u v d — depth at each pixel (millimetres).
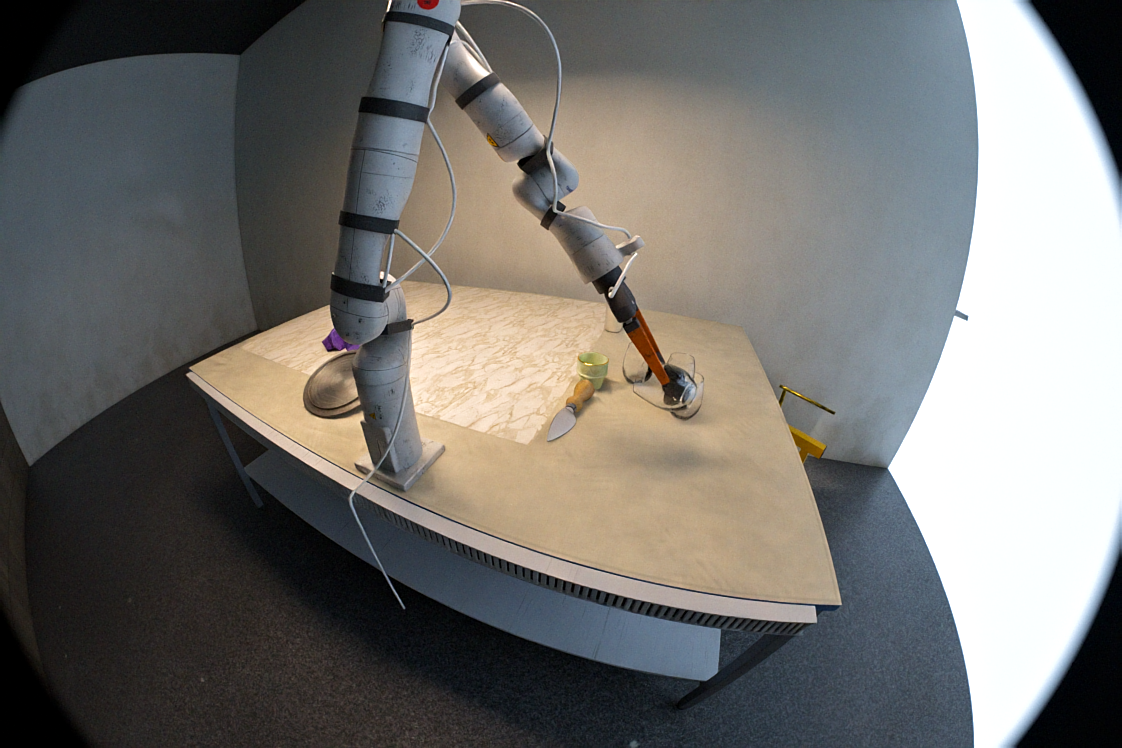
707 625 381
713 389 911
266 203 2410
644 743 586
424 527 492
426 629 902
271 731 433
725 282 1544
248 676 562
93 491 826
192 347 2448
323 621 842
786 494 548
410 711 643
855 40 768
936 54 539
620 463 643
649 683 761
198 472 1286
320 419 707
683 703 648
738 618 359
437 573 892
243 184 2444
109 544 654
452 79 371
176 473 1226
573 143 1512
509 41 1353
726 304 1583
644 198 1518
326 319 1323
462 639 888
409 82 308
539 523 511
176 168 1776
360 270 404
